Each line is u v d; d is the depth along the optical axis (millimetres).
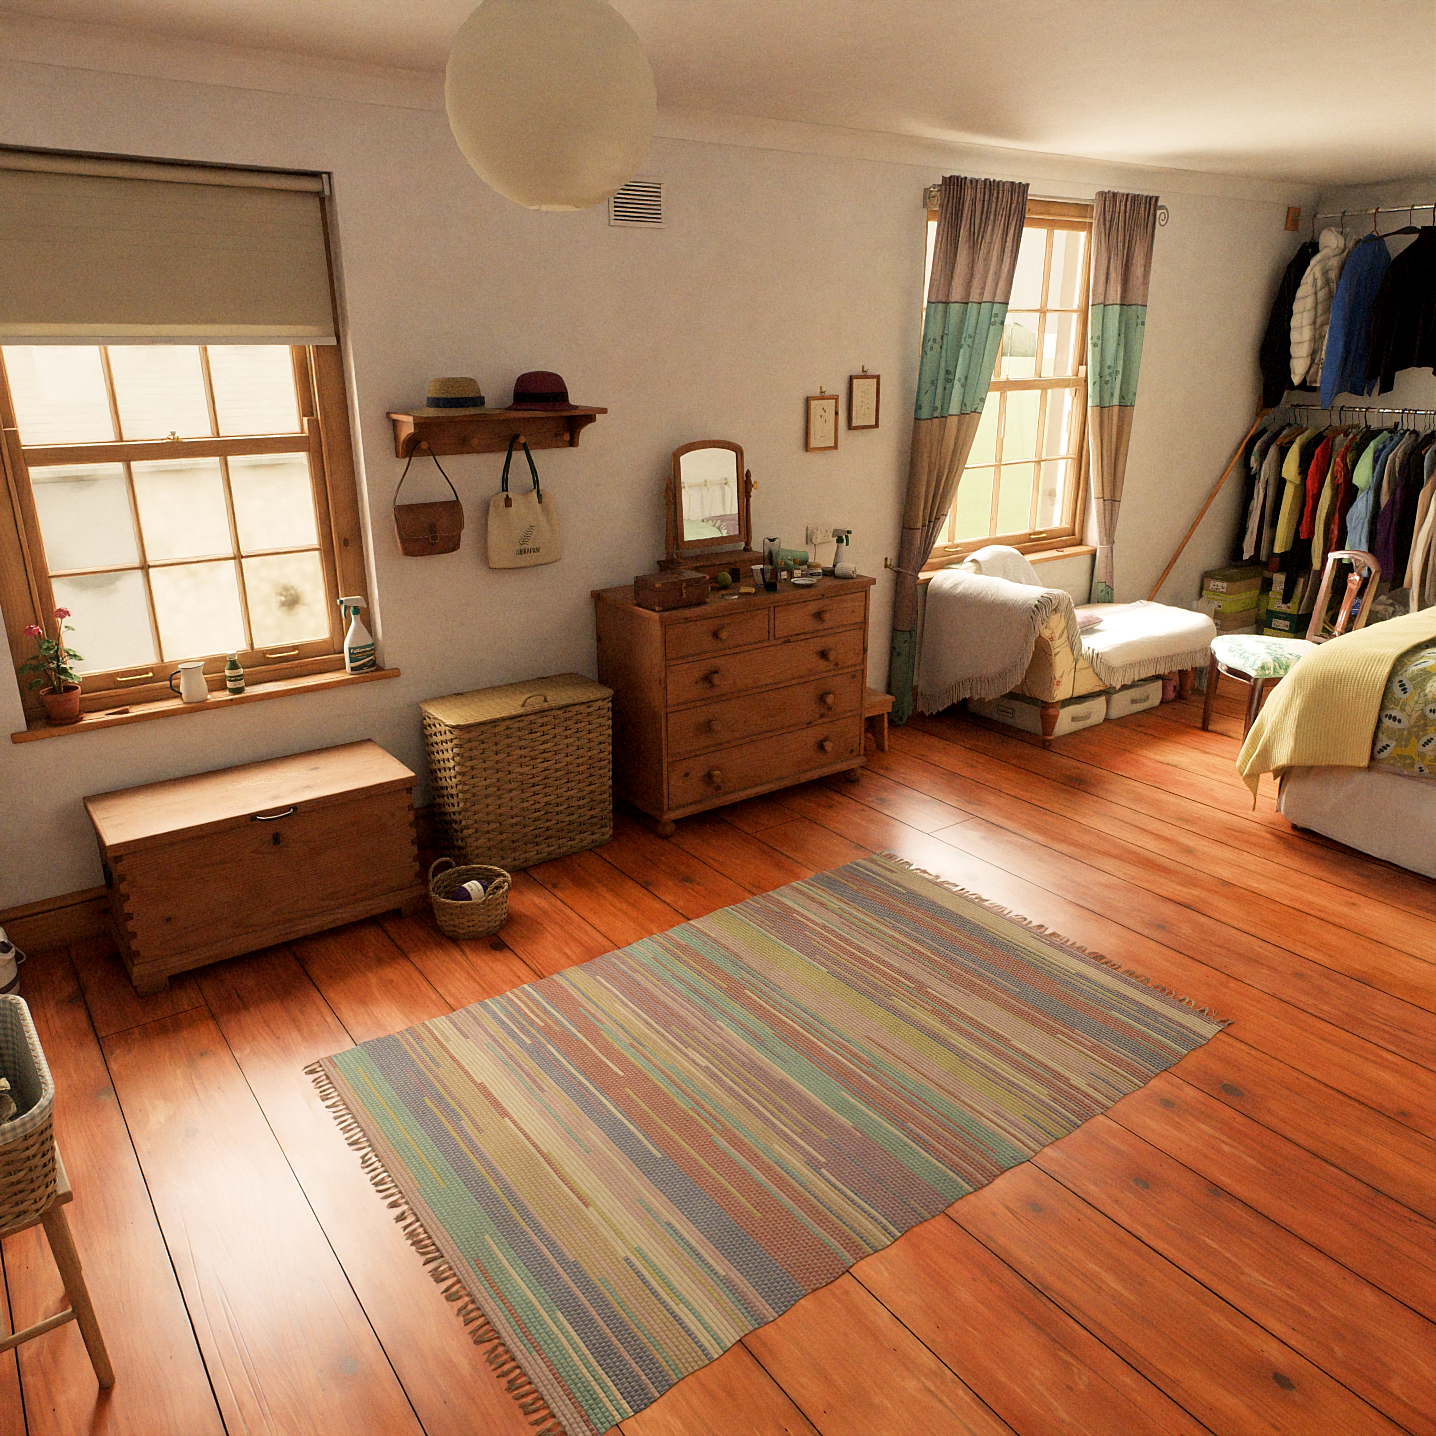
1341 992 3316
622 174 1811
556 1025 3155
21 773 3412
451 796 3928
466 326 3846
